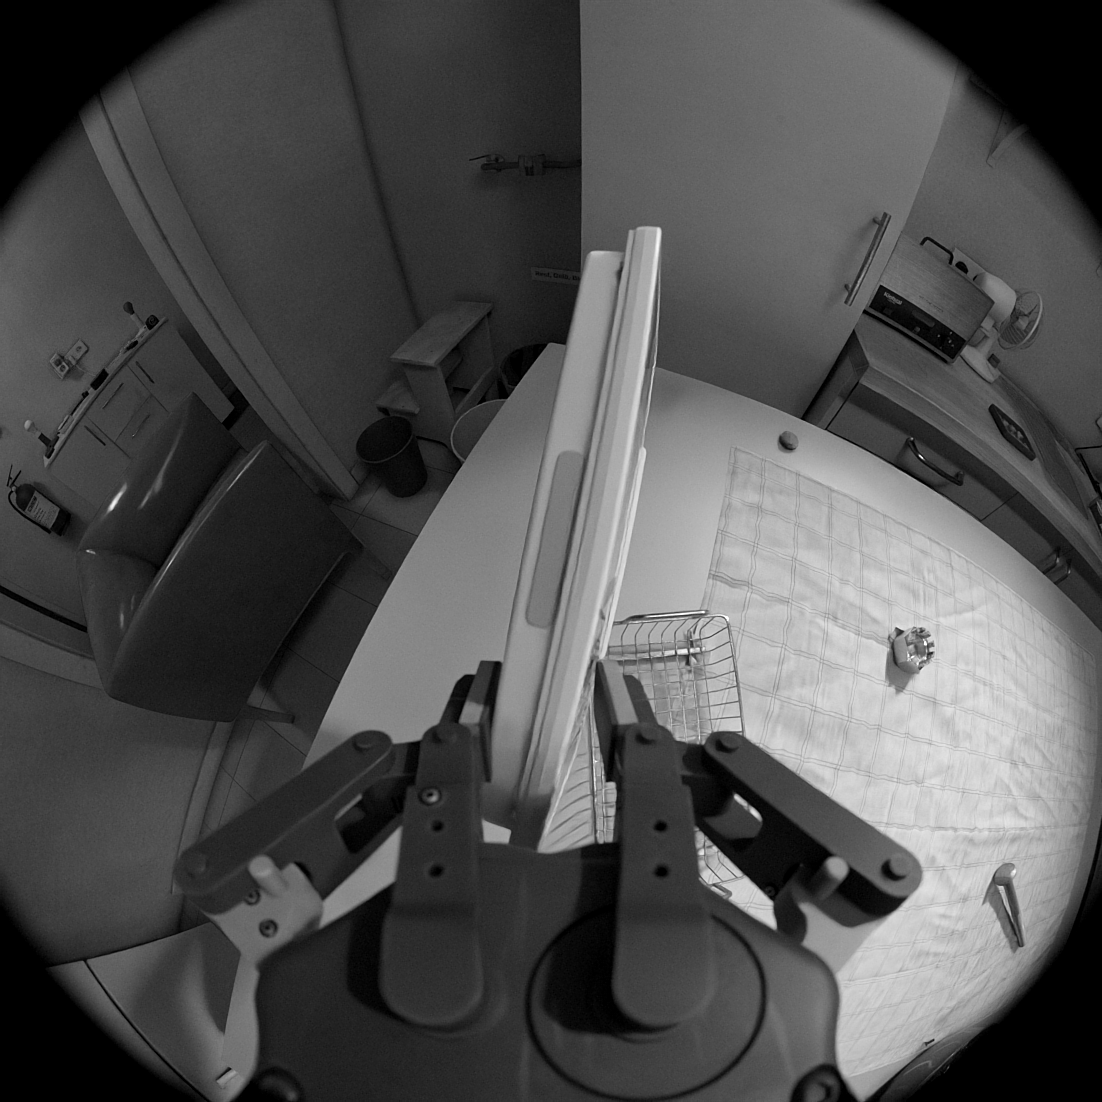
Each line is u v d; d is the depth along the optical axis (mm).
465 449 1166
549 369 496
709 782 70
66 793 310
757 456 418
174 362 1186
